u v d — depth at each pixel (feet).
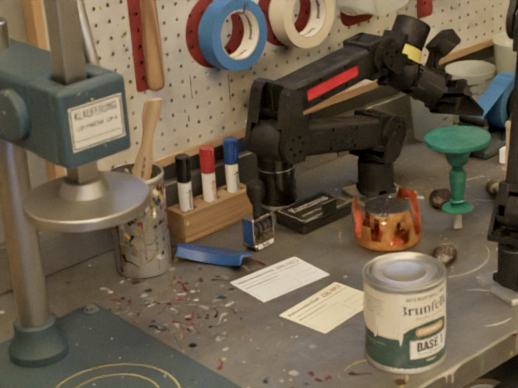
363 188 6.825
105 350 5.444
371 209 6.281
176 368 5.263
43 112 4.440
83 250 6.359
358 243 6.309
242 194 6.666
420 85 6.739
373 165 6.737
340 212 6.630
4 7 5.771
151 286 6.070
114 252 6.457
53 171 6.109
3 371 5.337
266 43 6.816
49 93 4.377
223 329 5.626
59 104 4.342
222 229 6.630
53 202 4.618
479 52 8.225
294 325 5.616
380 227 6.247
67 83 4.455
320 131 6.288
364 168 6.768
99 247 6.423
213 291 5.976
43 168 6.155
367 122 6.568
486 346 5.334
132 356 5.380
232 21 6.610
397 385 5.096
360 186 6.846
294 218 6.518
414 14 7.566
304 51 7.026
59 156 4.450
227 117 6.769
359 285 5.931
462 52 7.951
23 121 4.527
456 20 7.847
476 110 6.948
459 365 5.214
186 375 5.205
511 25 5.477
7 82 4.584
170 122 6.510
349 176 7.189
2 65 4.690
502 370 8.698
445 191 6.644
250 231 6.297
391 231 6.174
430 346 5.140
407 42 6.679
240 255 6.112
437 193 6.652
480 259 6.097
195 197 6.638
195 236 6.520
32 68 4.627
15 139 4.594
